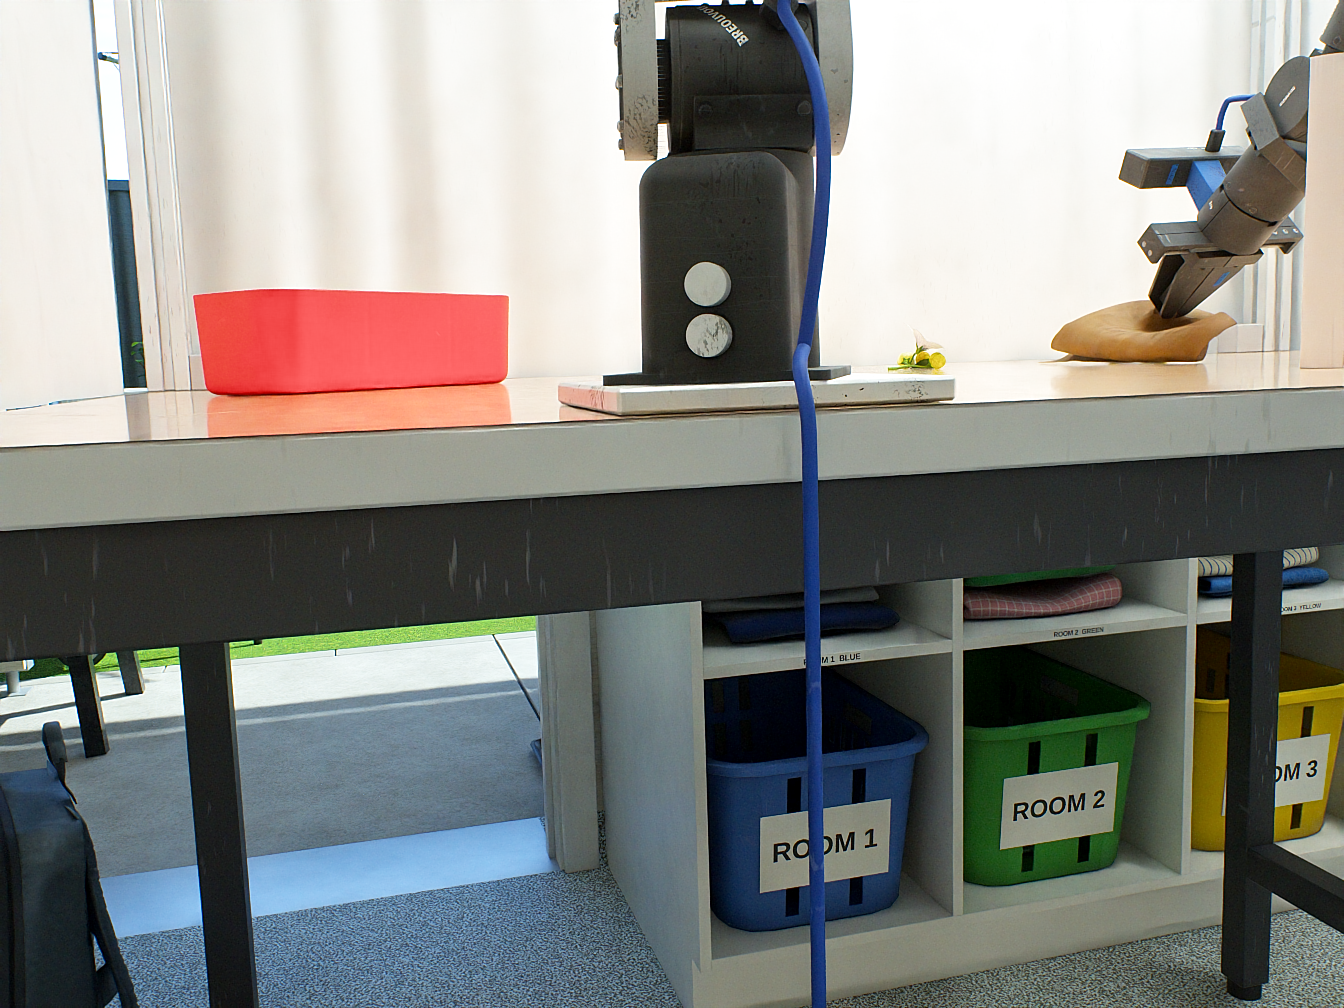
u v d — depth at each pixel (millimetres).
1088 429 451
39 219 891
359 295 903
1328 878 1454
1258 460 485
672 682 1549
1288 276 1480
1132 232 1469
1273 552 1506
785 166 457
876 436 429
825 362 1400
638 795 1788
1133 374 718
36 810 1255
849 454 427
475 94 1254
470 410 506
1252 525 488
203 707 1186
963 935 1664
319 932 1856
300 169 1218
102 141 1142
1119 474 469
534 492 398
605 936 1814
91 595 375
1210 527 483
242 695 3209
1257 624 1513
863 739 1794
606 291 1313
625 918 1870
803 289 468
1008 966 1690
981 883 1689
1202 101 1479
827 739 1924
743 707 2097
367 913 1915
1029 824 1674
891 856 1611
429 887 1999
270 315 853
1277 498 490
